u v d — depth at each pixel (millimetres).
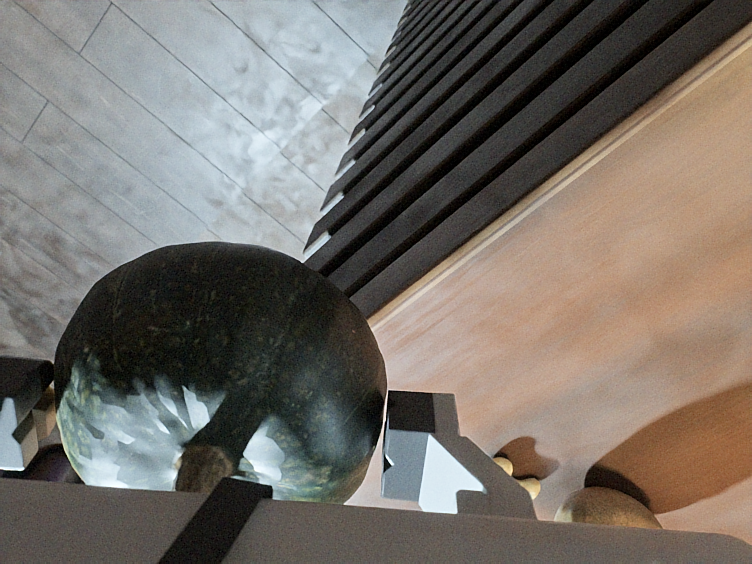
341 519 105
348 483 154
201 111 1235
